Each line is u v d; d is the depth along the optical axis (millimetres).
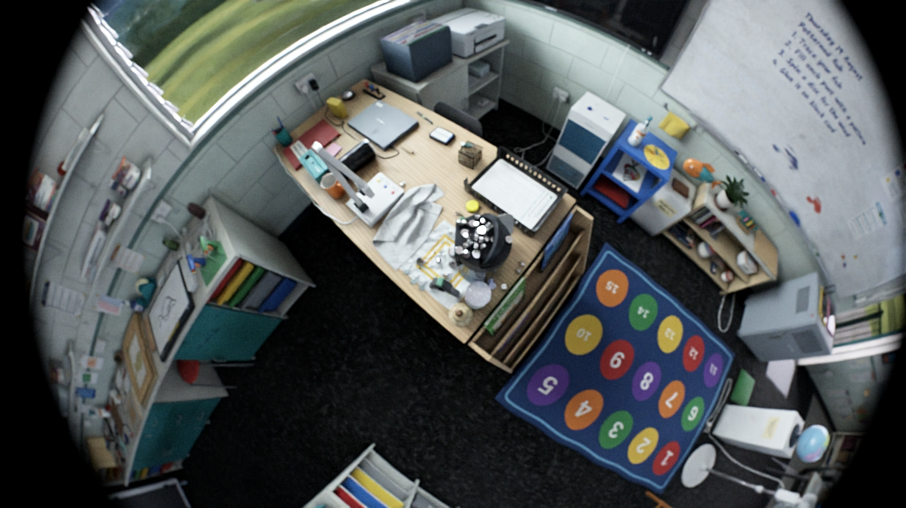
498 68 1788
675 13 678
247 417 1195
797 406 904
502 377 1394
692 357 1352
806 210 695
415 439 1242
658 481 995
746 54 563
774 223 974
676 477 984
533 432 1254
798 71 362
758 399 1098
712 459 962
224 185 1049
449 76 1396
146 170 517
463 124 1184
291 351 1424
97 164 298
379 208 960
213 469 921
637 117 1396
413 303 1568
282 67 923
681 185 1350
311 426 1232
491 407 1324
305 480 1055
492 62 1772
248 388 1287
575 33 1219
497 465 1174
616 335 1460
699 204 1245
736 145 948
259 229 1415
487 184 1029
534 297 979
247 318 1129
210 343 923
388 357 1438
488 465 1175
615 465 1105
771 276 982
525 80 1806
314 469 1103
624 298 1551
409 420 1290
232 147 974
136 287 648
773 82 528
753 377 1197
